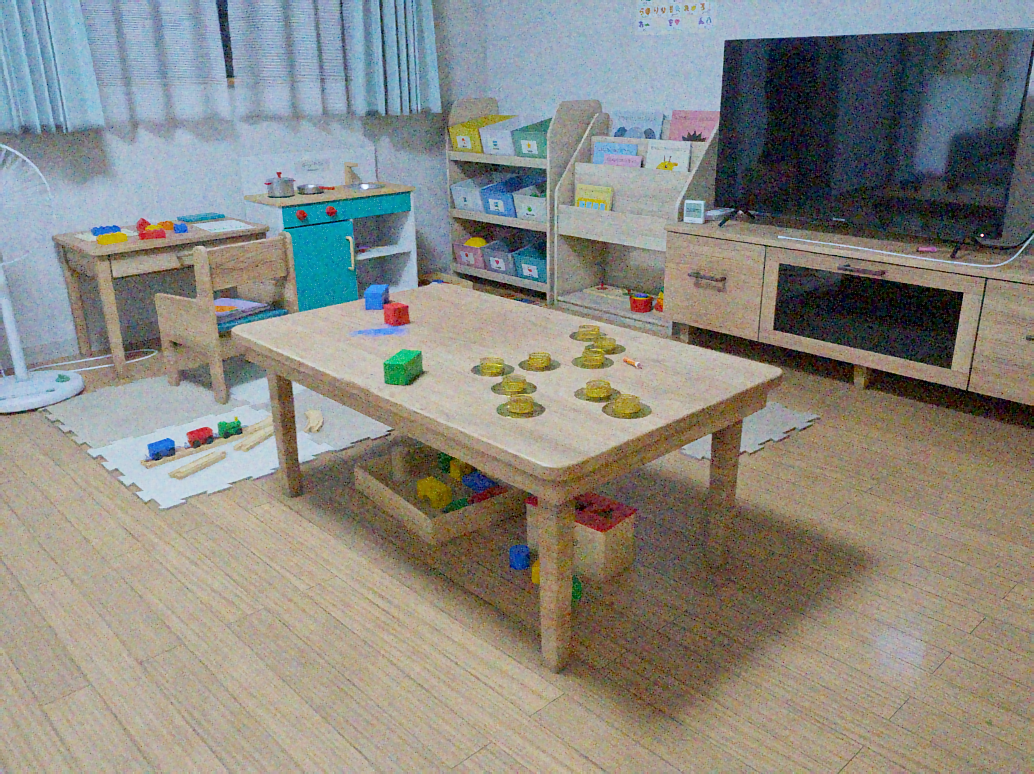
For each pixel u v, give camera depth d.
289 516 1.906
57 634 1.513
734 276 2.768
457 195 3.848
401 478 2.027
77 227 2.952
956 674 1.383
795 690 1.353
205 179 3.211
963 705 1.316
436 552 1.755
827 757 1.221
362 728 1.286
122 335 3.134
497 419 1.358
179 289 3.245
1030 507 1.901
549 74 3.700
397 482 2.032
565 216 3.408
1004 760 1.211
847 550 1.742
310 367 1.631
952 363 2.332
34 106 2.617
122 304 3.116
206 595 1.620
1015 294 2.177
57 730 1.291
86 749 1.253
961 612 1.540
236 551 1.769
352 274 3.390
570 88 3.634
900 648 1.447
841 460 2.140
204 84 3.046
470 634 1.498
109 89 2.916
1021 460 2.127
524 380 1.472
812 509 1.905
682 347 1.697
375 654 1.450
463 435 1.322
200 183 3.202
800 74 2.604
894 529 1.818
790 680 1.375
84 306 3.029
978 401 2.503
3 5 2.556
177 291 3.241
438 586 1.639
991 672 1.387
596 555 1.632
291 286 2.642
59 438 2.334
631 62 3.376
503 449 1.258
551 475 1.201
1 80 2.617
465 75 3.898
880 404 2.491
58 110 2.678
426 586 1.639
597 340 1.706
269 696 1.355
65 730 1.290
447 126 3.789
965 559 1.704
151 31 2.892
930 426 2.334
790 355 2.924
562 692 1.355
